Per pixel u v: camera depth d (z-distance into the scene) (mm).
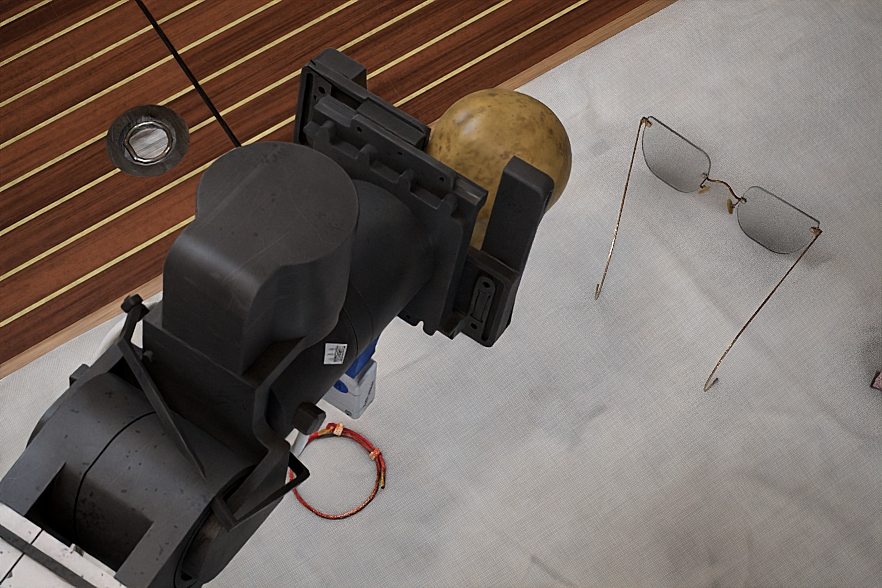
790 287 1120
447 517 1052
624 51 1207
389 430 1077
